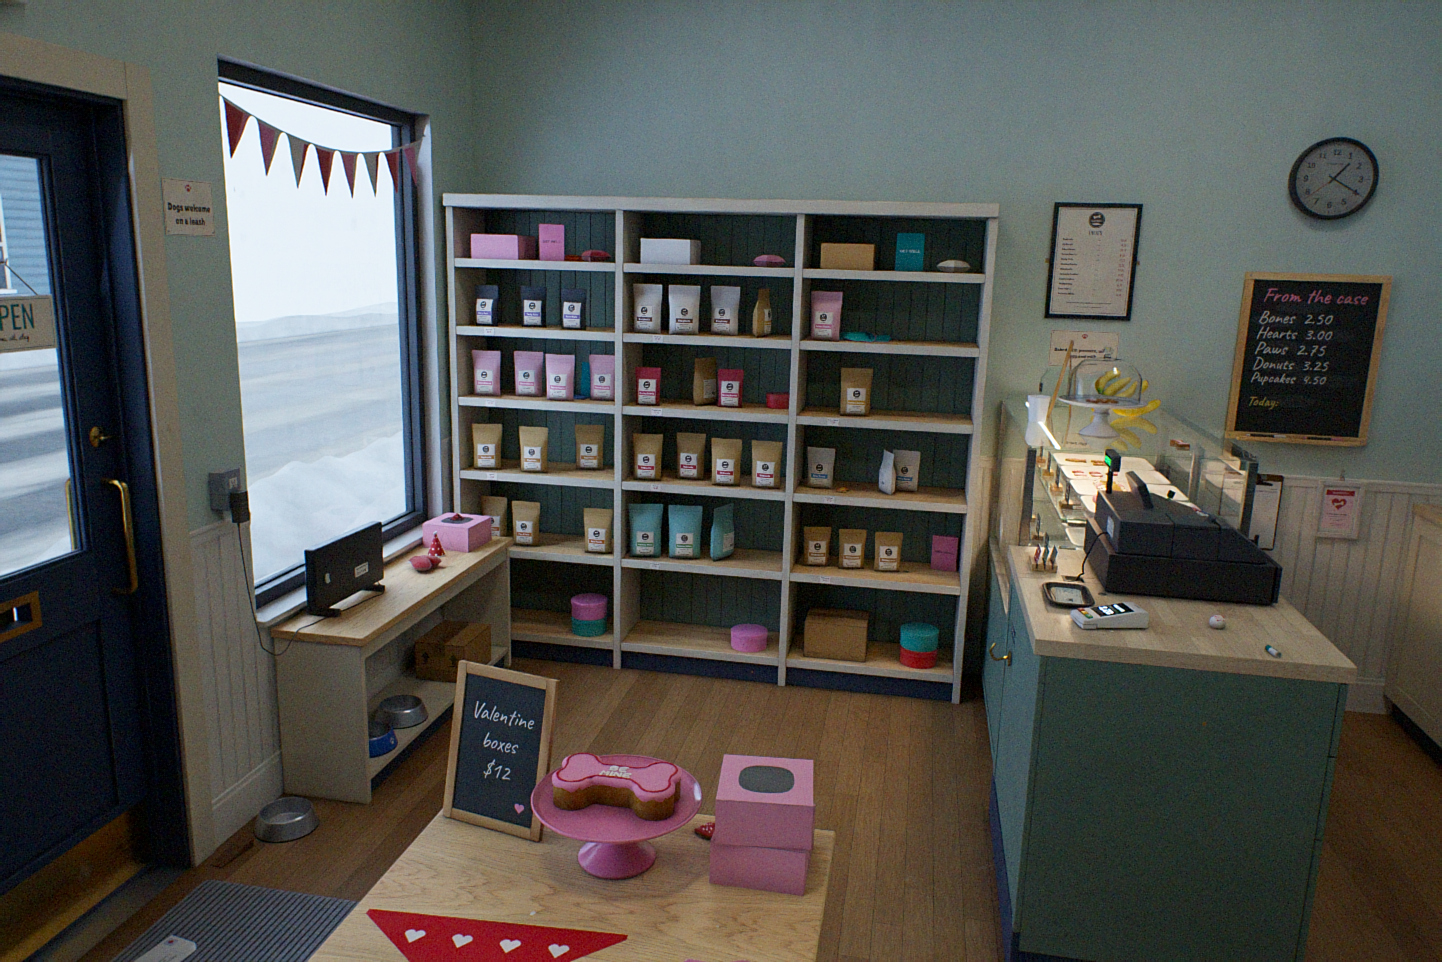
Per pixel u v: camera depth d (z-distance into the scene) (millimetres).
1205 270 4111
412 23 3974
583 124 4453
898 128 4218
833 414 4263
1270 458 4207
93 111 2582
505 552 4431
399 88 3911
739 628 4544
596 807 1681
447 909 1585
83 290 2626
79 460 2659
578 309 4339
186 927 2752
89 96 2486
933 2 4099
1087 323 4233
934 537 4420
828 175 4306
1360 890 3081
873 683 4371
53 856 2652
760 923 1572
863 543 4389
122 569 2819
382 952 1484
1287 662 2361
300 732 3393
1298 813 2426
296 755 3414
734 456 4324
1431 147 3880
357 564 3594
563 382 4384
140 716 2923
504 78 4476
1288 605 2757
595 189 4500
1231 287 4105
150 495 2784
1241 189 4028
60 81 2380
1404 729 4181
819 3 4178
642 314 4259
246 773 3266
